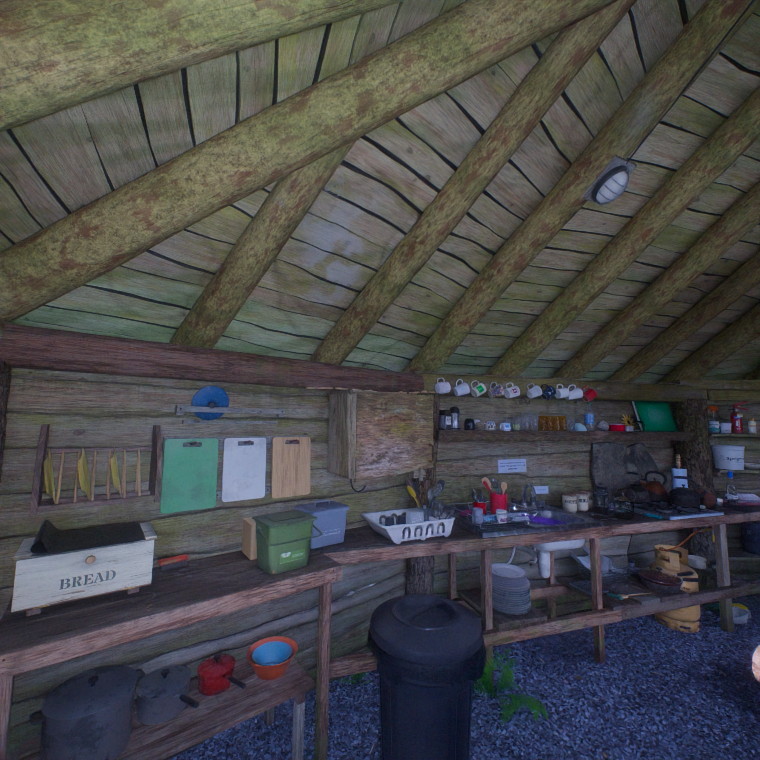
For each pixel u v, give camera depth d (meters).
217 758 1.785
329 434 2.366
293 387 2.191
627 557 3.432
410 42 1.134
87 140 1.101
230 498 1.973
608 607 2.576
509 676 2.196
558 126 1.653
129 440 1.758
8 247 1.374
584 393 3.142
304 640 2.217
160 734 1.483
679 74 1.434
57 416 1.611
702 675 2.426
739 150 1.743
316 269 1.918
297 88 1.226
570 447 3.344
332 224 1.725
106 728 1.343
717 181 2.062
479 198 1.851
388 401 2.411
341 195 1.618
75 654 1.210
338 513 2.159
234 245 1.665
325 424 2.415
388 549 2.107
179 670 1.683
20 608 1.301
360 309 2.065
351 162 1.513
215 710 1.609
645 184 2.009
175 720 1.553
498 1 1.106
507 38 1.150
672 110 1.714
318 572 1.759
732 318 3.226
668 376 3.810
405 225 1.855
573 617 2.454
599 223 2.172
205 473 1.912
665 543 3.587
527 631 2.331
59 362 1.474
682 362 3.678
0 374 1.368
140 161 1.249
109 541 1.465
